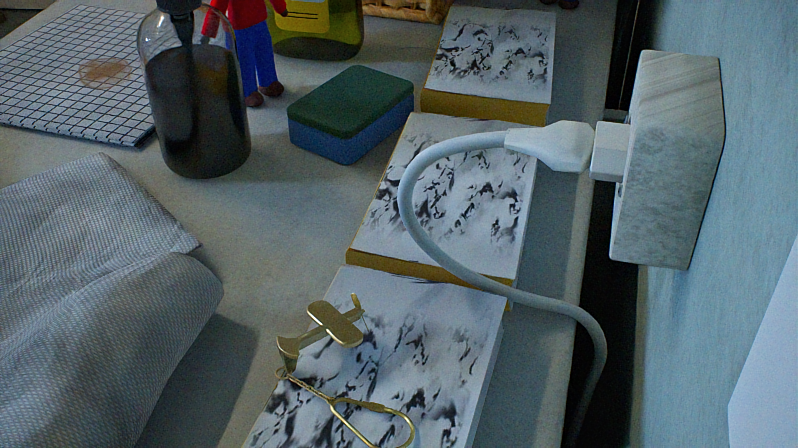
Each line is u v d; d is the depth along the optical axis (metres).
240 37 0.660
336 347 0.437
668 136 0.314
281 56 0.770
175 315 0.441
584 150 0.355
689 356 0.314
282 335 0.483
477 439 0.423
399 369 0.425
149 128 0.656
